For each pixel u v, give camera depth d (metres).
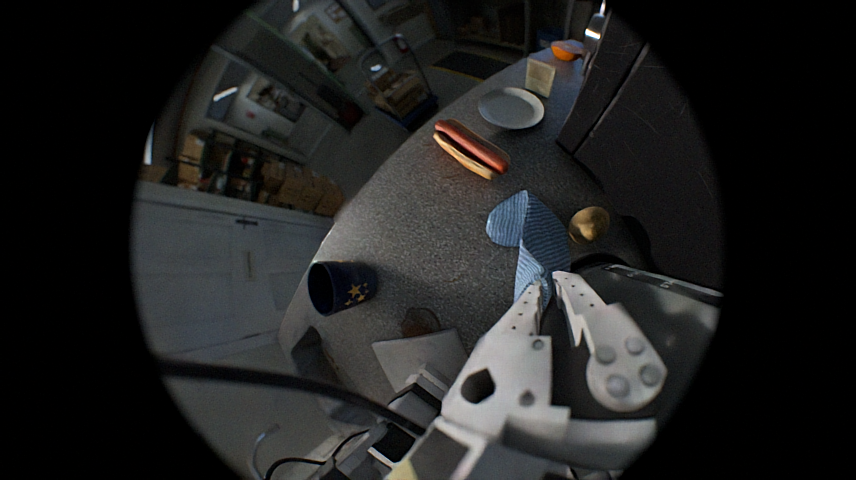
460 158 0.179
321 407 0.370
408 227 0.232
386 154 1.427
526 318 0.061
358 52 2.460
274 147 1.590
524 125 0.164
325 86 1.308
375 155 1.488
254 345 0.391
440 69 1.262
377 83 0.965
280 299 0.692
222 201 0.537
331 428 0.362
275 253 0.833
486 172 0.162
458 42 1.185
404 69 1.506
